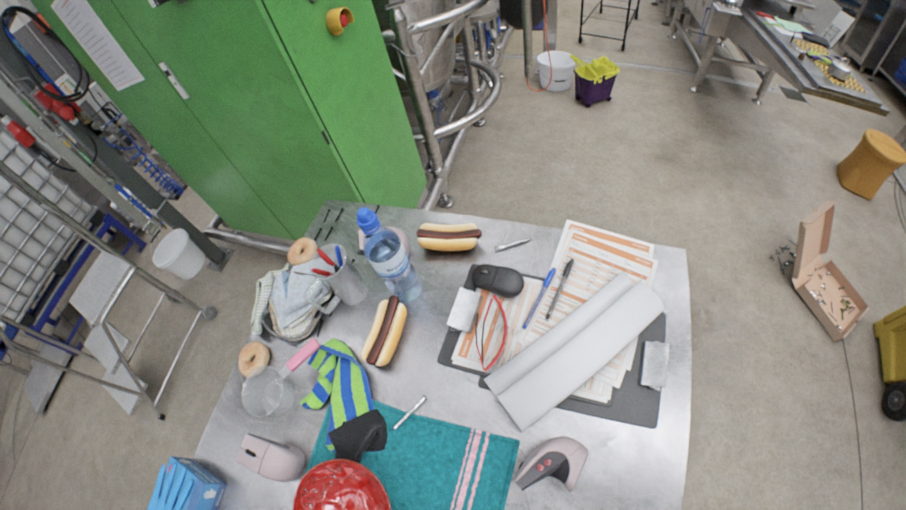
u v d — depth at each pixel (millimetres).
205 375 1706
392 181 1400
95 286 1346
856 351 1092
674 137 2127
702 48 2861
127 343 1380
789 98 2249
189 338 1878
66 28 718
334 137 987
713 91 2391
